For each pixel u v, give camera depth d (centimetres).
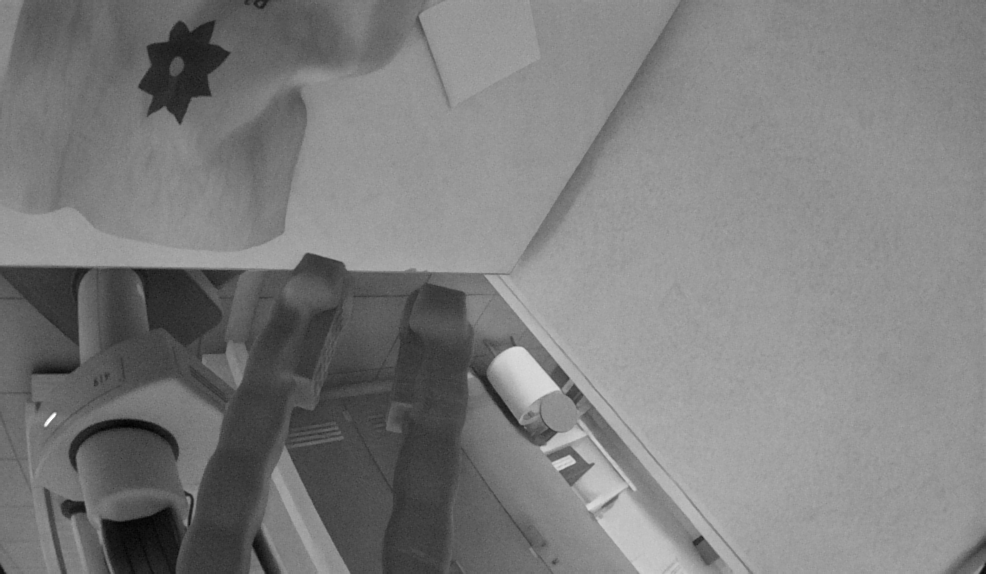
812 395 33.1
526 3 29.7
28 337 94.5
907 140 27.1
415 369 13.6
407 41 27.4
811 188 33.3
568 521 193.8
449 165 36.3
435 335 14.3
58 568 66.3
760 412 36.1
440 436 12.7
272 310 13.7
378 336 192.2
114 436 53.3
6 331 87.7
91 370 54.9
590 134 42.9
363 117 29.4
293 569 105.9
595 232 47.5
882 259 29.2
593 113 41.2
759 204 36.5
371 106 29.2
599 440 333.1
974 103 22.0
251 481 10.4
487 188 40.3
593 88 39.0
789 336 34.7
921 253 26.8
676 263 41.8
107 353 56.9
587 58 36.3
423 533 10.8
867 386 29.8
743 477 36.6
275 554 108.9
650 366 43.4
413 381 13.3
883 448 28.2
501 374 230.7
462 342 14.6
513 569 162.0
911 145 26.8
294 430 165.7
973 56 21.1
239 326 145.4
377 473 170.1
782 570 32.8
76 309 80.5
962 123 23.2
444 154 35.3
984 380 22.2
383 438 184.8
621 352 45.5
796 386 34.1
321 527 115.4
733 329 38.1
